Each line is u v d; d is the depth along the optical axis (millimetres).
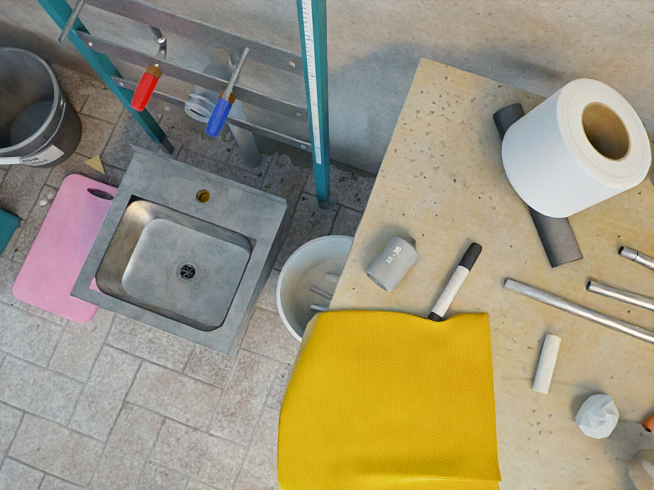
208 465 1495
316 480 727
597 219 800
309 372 759
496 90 843
